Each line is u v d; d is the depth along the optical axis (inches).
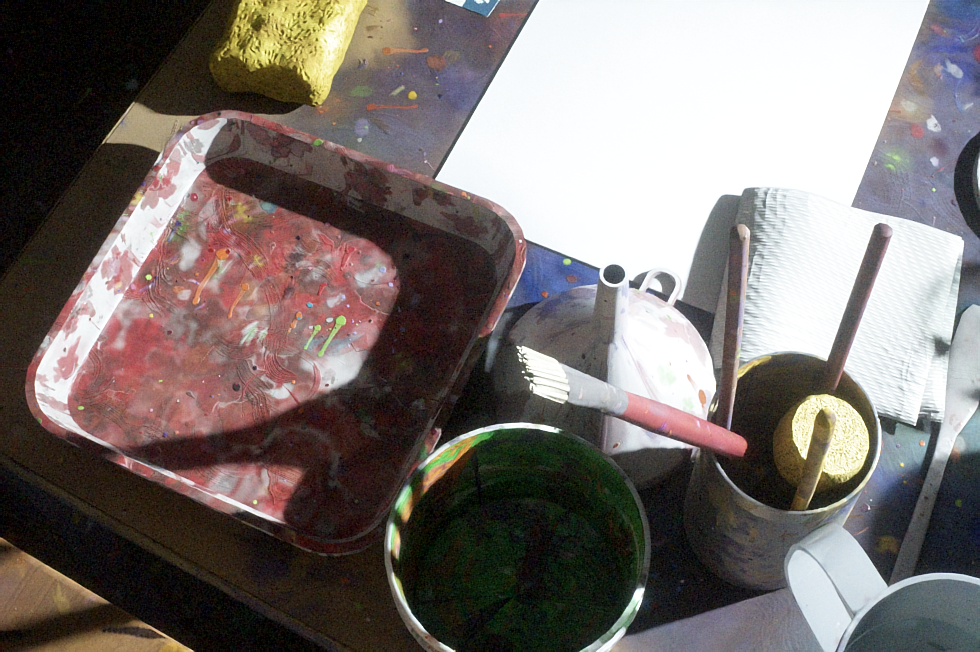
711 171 31.68
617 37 33.39
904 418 28.73
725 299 29.81
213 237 31.58
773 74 32.74
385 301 30.68
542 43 33.41
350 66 33.48
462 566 28.05
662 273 30.53
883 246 22.15
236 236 31.56
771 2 33.65
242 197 31.98
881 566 27.68
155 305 30.93
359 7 33.20
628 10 33.72
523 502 28.55
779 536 24.84
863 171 31.51
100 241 31.81
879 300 29.87
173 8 71.73
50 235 31.95
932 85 32.50
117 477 29.35
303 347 30.31
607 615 27.47
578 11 33.78
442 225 31.17
